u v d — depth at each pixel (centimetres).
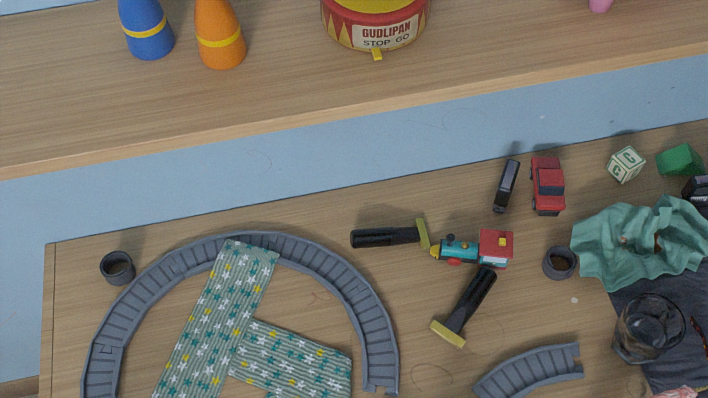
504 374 95.3
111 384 95.9
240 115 64.2
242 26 70.7
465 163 115.8
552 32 69.1
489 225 109.0
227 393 95.3
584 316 100.2
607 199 111.1
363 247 104.8
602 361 96.5
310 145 102.7
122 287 104.6
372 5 64.6
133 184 101.5
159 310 102.4
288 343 98.6
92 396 95.0
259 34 70.0
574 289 102.6
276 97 65.3
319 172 109.0
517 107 105.7
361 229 105.1
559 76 67.5
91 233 109.7
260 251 105.5
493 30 69.5
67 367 97.9
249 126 64.0
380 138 104.9
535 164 111.1
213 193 107.7
